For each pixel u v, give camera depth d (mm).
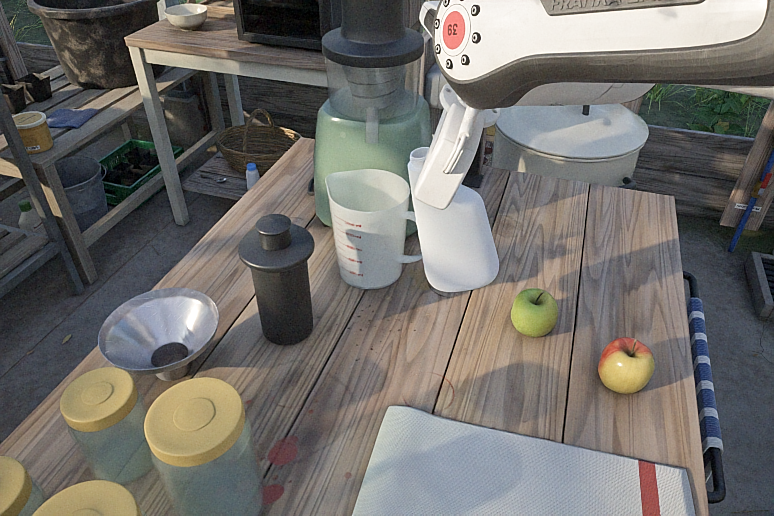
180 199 2460
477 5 359
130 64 2359
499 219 1023
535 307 768
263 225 693
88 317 2079
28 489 512
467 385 733
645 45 290
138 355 725
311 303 850
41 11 2173
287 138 2592
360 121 860
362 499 603
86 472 636
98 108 2237
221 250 949
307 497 614
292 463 646
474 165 1129
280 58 1894
